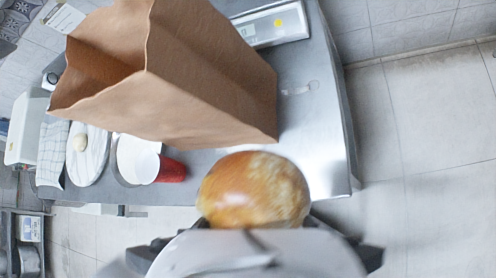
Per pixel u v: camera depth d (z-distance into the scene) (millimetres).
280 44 582
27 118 1261
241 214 202
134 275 52
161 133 480
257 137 512
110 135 828
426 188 971
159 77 261
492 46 847
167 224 1767
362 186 1159
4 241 2241
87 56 455
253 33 584
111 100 314
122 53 501
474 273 717
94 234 2224
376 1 848
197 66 333
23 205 2801
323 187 463
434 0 765
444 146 957
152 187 700
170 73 280
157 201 679
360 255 132
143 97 309
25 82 1431
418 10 844
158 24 302
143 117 392
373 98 1216
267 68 532
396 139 1109
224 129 439
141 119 400
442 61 1019
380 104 1189
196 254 110
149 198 698
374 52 1201
